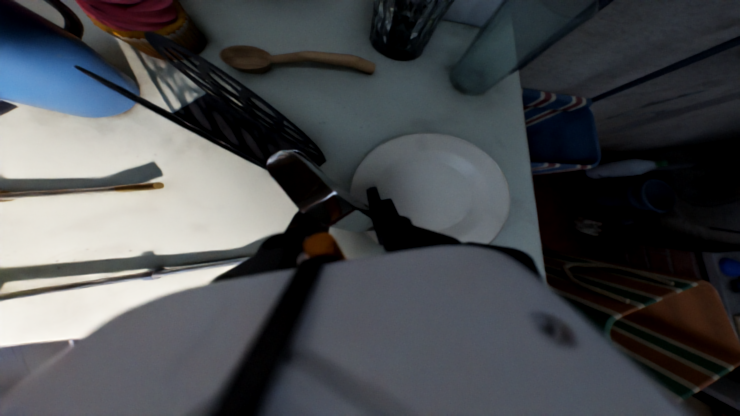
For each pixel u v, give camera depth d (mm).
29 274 126
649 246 963
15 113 138
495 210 188
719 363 312
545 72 479
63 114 144
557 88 545
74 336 125
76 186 138
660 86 532
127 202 143
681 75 486
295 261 79
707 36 373
